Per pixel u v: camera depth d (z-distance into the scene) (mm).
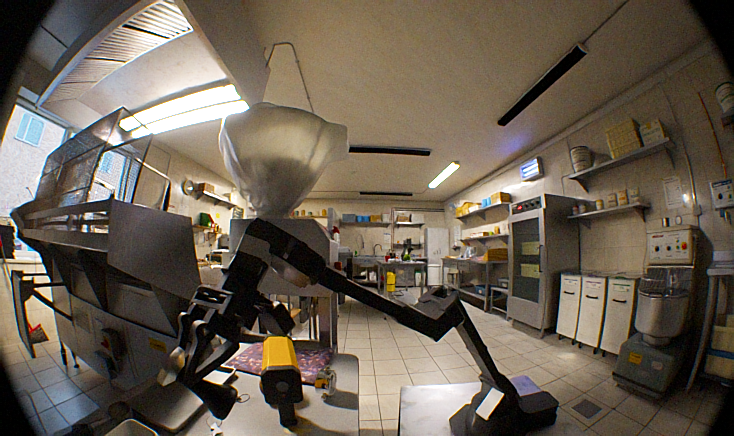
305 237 819
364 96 2226
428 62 1656
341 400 446
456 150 3512
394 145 3468
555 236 2137
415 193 6458
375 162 4215
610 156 1589
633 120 1055
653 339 633
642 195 1213
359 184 5700
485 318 3176
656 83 699
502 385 366
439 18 1155
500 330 2575
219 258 4097
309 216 7045
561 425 305
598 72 1126
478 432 361
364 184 5698
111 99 886
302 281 318
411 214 7082
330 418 375
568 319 1791
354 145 3484
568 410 823
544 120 2216
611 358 1150
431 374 1701
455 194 6458
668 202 891
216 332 183
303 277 307
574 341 1668
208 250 4192
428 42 1416
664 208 946
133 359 588
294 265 290
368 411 1222
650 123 860
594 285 1498
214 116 1348
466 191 5655
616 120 1388
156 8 385
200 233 3867
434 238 6890
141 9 311
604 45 813
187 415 268
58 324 505
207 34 634
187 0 411
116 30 330
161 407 254
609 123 1501
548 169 2734
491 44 1308
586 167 1846
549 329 2273
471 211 4919
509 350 1950
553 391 1080
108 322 589
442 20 1169
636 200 1154
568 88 1519
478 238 4740
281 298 3259
